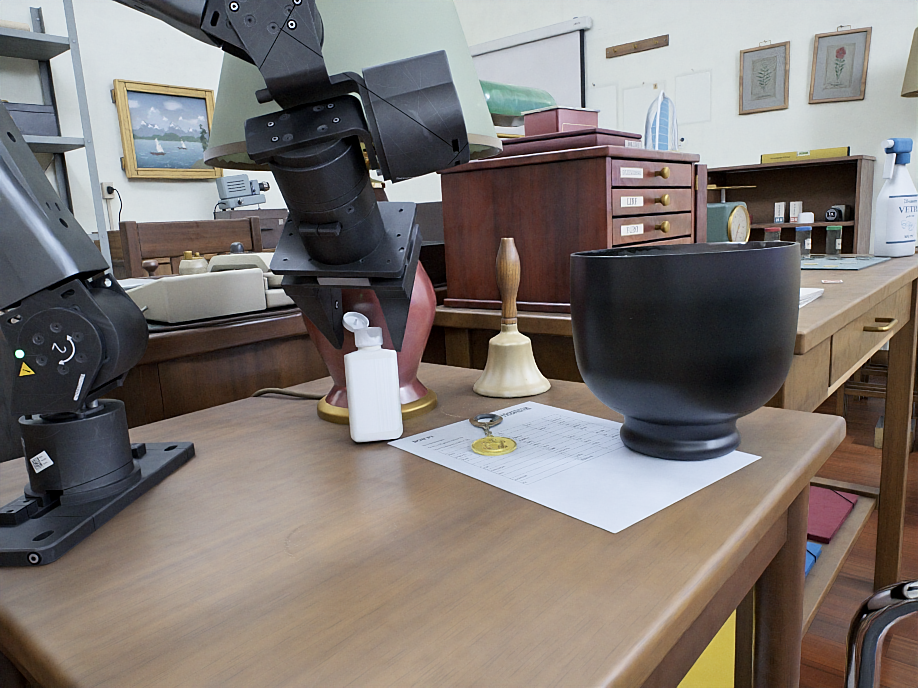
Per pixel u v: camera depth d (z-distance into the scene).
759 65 3.629
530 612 0.319
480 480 0.481
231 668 0.290
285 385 0.858
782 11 3.526
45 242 0.423
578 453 0.523
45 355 0.429
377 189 0.635
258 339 0.800
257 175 3.865
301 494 0.474
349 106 0.444
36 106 2.721
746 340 0.439
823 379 0.853
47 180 0.456
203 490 0.491
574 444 0.543
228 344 0.770
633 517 0.409
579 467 0.494
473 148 0.710
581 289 0.486
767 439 0.533
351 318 0.600
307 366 0.881
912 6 3.180
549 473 0.486
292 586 0.353
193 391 0.764
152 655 0.302
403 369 0.646
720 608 0.457
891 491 1.463
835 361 0.888
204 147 3.560
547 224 0.839
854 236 3.210
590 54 4.243
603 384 0.486
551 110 0.986
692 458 0.490
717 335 0.436
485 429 0.577
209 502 0.469
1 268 0.422
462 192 0.912
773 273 0.438
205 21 0.413
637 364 0.457
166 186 3.472
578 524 0.406
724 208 1.495
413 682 0.275
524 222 0.859
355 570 0.366
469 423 0.614
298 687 0.275
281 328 0.823
